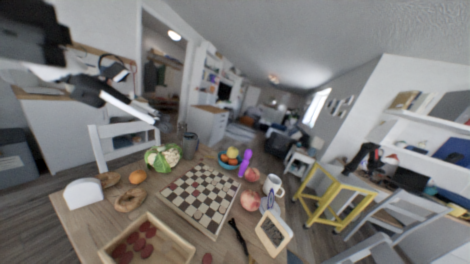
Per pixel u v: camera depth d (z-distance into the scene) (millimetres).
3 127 813
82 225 270
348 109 1537
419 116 1057
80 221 276
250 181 609
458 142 1073
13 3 124
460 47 870
